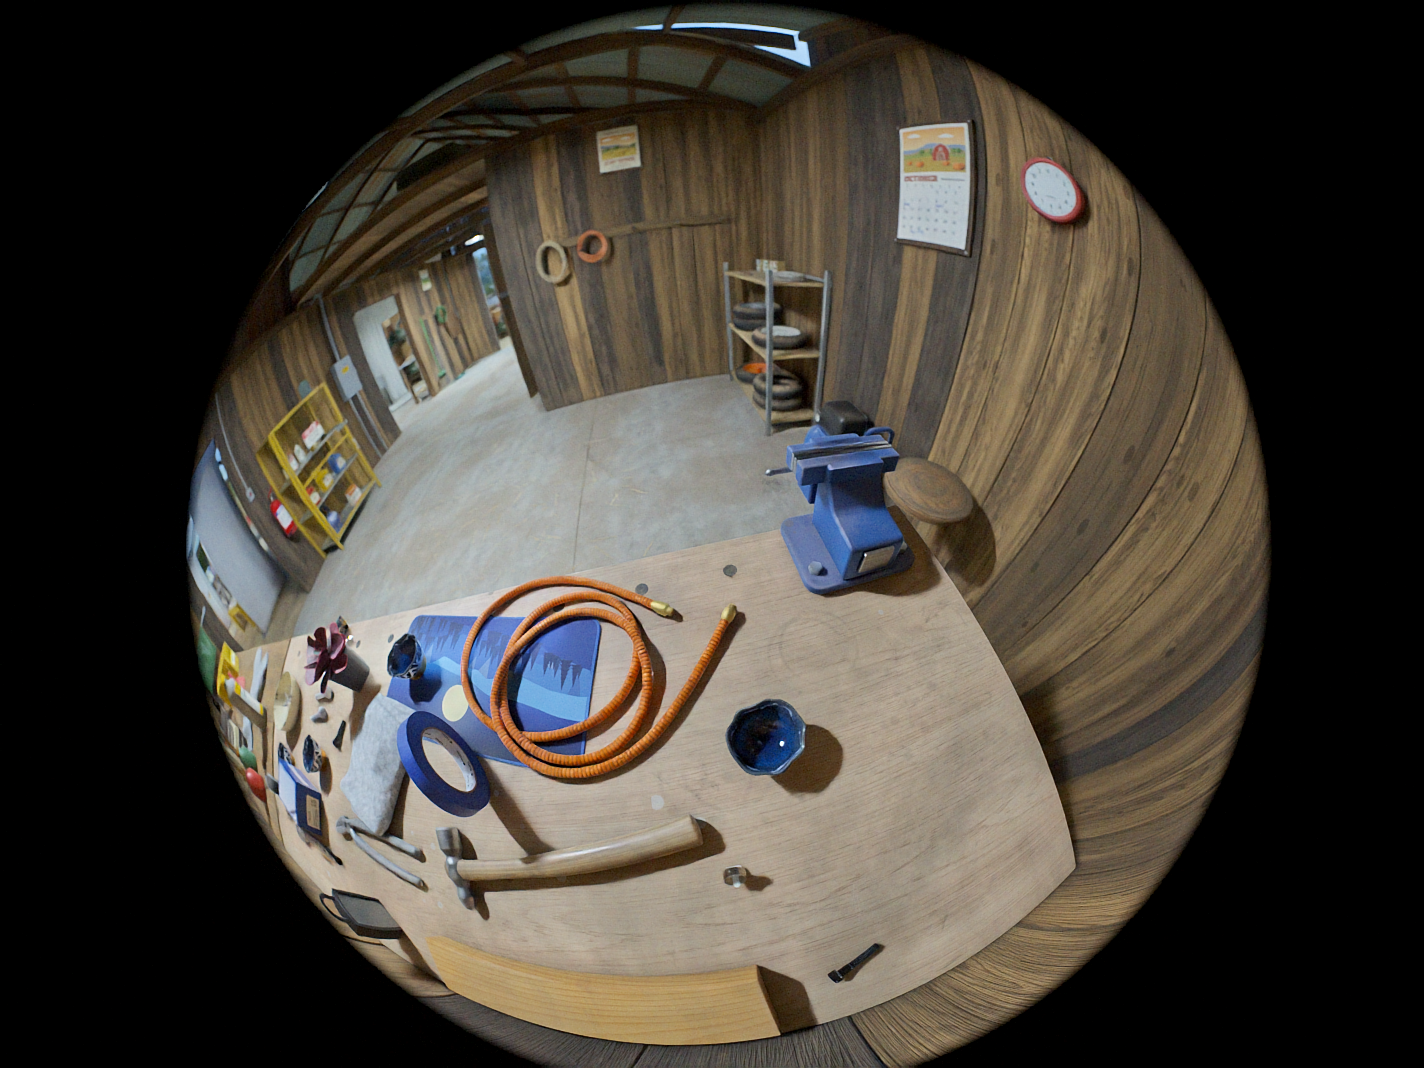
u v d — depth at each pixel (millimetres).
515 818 246
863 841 232
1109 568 545
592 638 389
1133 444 401
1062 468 666
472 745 292
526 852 222
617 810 264
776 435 2282
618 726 322
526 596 435
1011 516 913
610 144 1229
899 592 411
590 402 2903
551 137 1008
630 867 226
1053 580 763
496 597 435
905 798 254
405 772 251
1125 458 438
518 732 291
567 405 2913
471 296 4594
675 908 199
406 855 173
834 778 278
